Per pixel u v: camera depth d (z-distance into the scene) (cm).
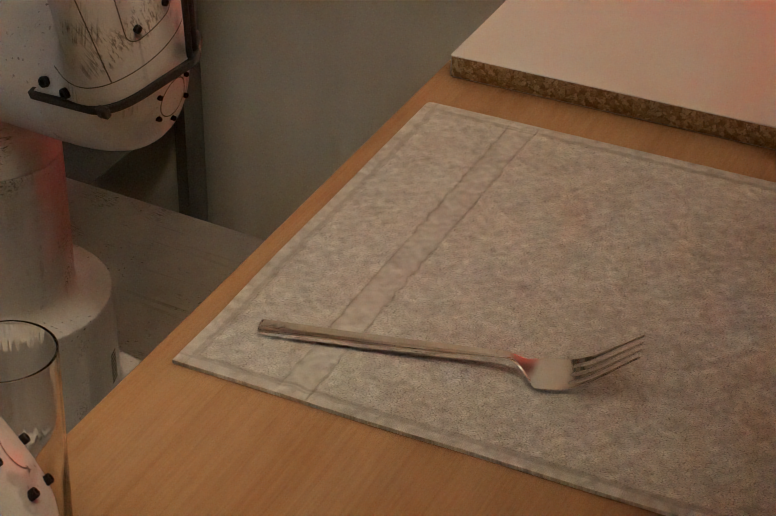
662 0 128.9
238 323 98.8
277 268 103.2
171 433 91.4
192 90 199.0
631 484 88.0
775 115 115.3
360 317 99.3
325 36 191.9
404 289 101.5
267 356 96.3
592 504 87.2
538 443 90.6
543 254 104.5
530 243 105.5
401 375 95.1
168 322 125.3
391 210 108.3
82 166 188.4
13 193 107.0
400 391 93.9
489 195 109.8
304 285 101.8
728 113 115.5
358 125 195.5
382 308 100.0
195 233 134.6
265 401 93.6
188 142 201.0
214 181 208.1
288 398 93.7
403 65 189.4
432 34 186.0
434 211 108.3
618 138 116.0
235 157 205.0
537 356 96.5
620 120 118.0
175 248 132.9
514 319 99.3
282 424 92.0
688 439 90.9
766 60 121.4
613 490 87.7
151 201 213.7
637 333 98.3
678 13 127.2
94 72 95.4
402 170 112.1
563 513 86.7
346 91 194.1
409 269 103.2
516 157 113.5
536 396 93.7
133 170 212.6
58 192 109.7
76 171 187.6
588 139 115.4
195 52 98.7
